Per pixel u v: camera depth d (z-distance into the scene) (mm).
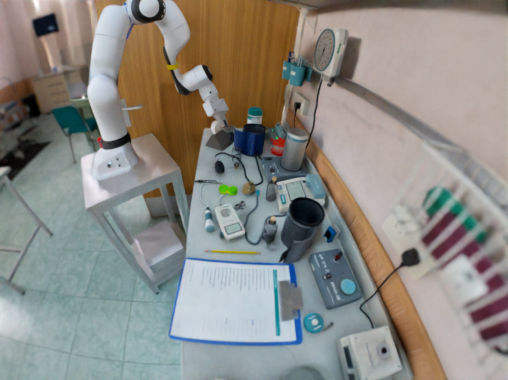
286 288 492
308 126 929
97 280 1136
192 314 420
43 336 737
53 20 2263
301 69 743
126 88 913
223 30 856
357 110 554
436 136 280
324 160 769
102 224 652
